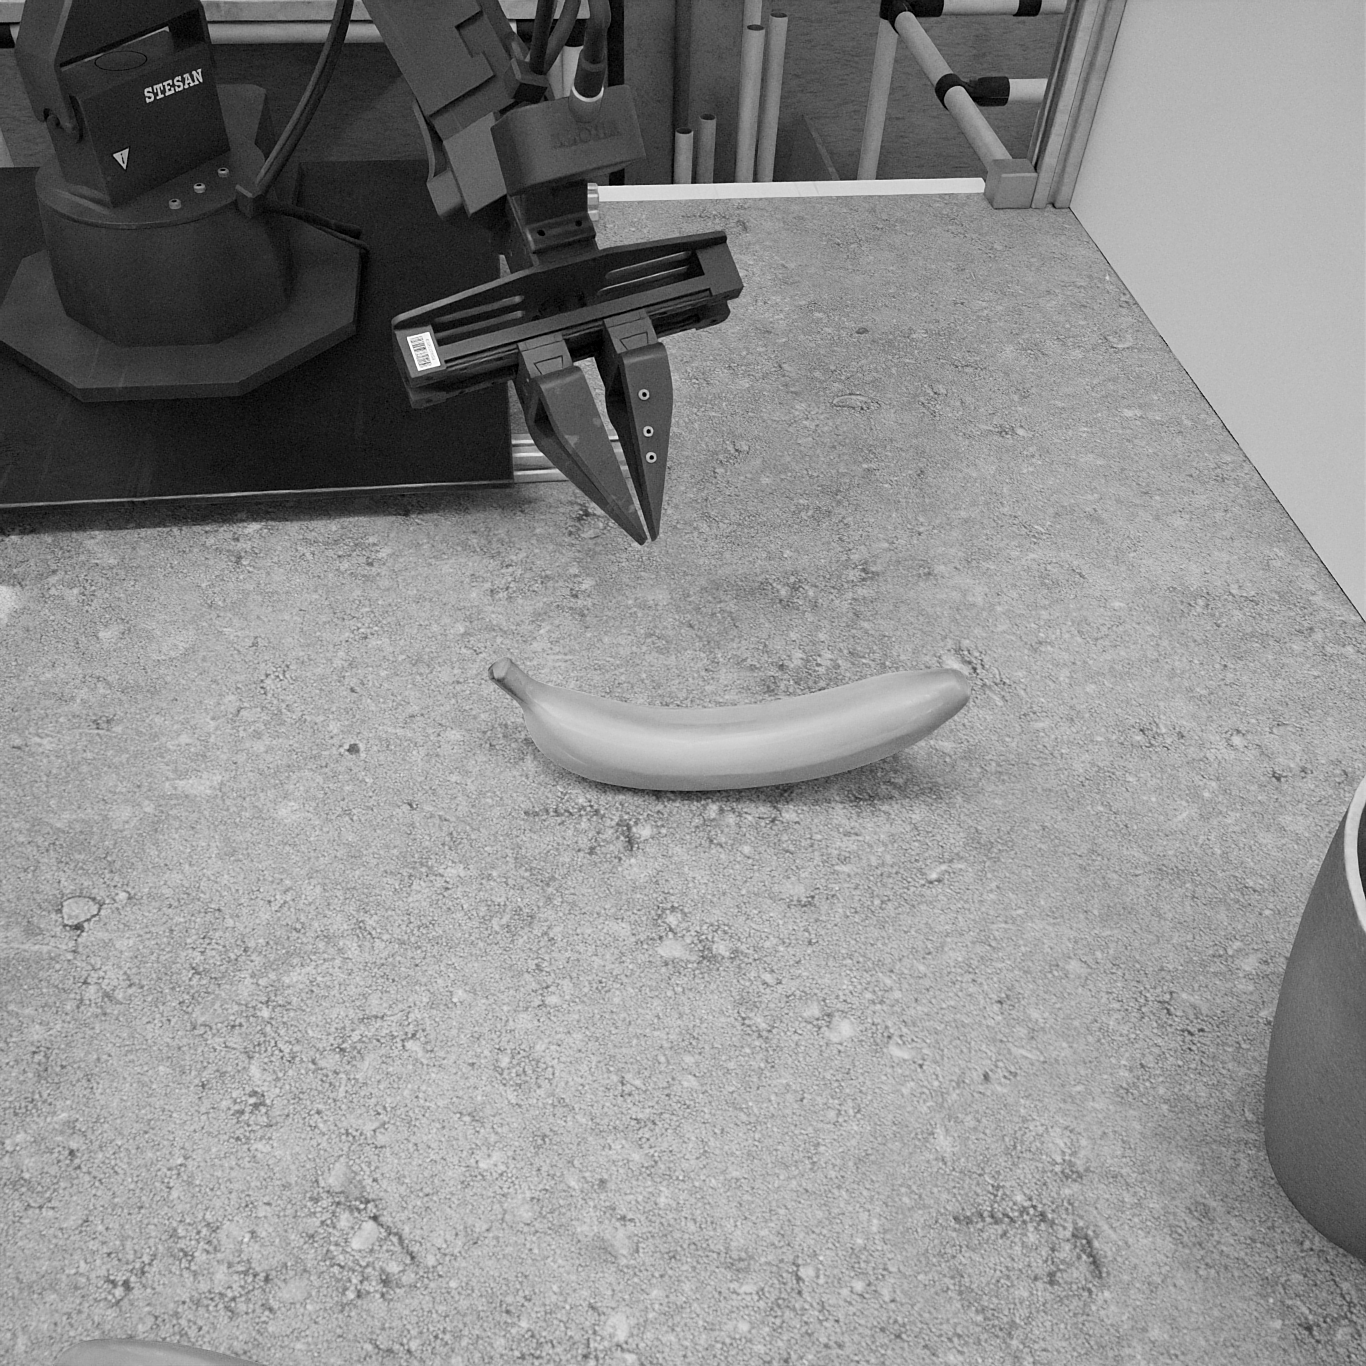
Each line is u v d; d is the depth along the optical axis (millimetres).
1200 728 590
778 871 525
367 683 589
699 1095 457
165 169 687
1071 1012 486
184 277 683
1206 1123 457
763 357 791
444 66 531
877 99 1827
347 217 840
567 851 528
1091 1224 431
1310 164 662
